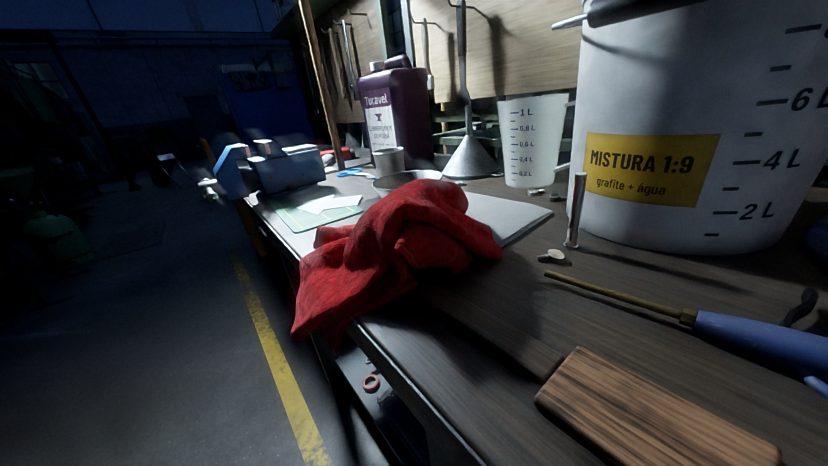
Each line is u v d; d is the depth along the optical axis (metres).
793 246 0.289
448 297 0.268
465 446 0.163
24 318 2.041
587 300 0.255
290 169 0.668
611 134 0.298
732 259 0.282
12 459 1.111
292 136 3.262
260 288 2.024
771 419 0.155
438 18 0.783
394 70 0.701
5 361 1.642
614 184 0.312
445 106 1.154
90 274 2.589
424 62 0.815
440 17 0.777
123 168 6.210
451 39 0.774
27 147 4.000
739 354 0.191
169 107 9.951
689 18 0.224
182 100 10.097
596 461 0.148
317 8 1.264
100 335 1.755
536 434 0.162
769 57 0.212
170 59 9.625
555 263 0.313
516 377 0.196
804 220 0.331
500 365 0.206
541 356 0.198
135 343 1.648
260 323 1.674
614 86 0.283
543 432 0.163
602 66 0.290
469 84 0.780
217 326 1.698
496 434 0.165
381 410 0.907
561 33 0.567
